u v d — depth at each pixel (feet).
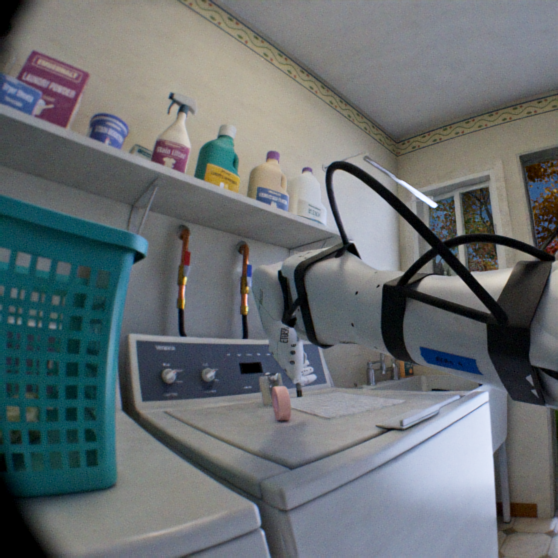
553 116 6.031
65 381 0.532
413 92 6.025
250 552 0.673
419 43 4.809
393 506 1.396
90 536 0.322
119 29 1.950
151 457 0.923
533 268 0.766
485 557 2.221
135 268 2.304
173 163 2.176
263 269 1.251
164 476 0.793
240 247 3.511
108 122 1.614
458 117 6.942
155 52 2.433
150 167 1.860
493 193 6.296
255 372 2.806
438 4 4.059
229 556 0.607
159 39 2.451
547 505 4.804
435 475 1.813
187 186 2.236
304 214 3.847
